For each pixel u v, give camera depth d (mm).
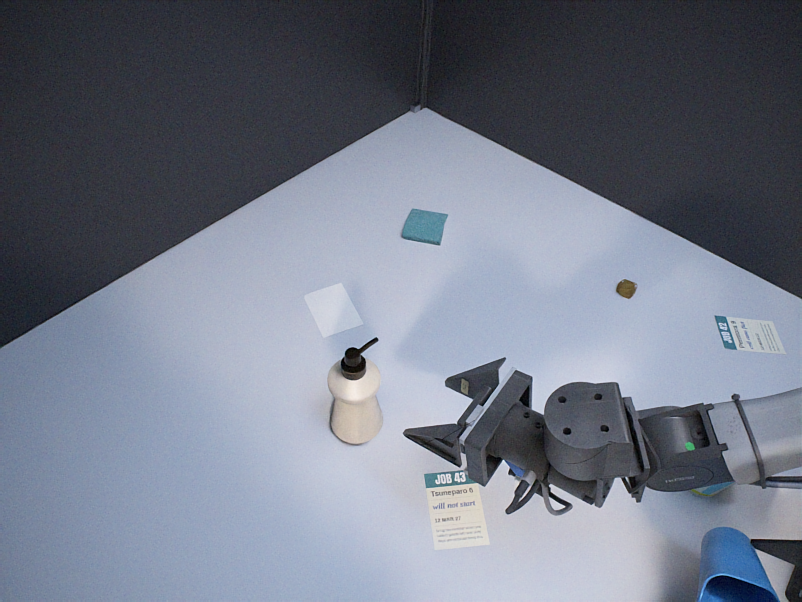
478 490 735
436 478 744
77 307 915
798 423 423
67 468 739
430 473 749
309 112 1086
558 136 1130
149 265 981
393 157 1205
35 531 685
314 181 1145
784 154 863
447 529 702
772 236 947
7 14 637
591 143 1087
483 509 720
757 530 710
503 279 982
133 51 770
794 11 753
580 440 425
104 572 658
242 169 1037
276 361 858
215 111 924
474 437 512
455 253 1021
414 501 724
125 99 798
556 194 1139
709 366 874
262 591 650
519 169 1190
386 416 803
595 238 1057
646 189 1062
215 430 781
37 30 669
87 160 805
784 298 972
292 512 711
